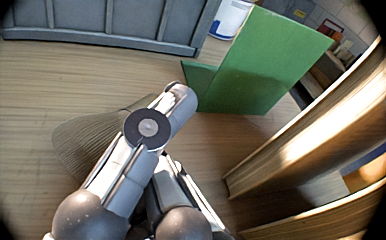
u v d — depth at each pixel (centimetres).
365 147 13.7
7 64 19.3
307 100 225.9
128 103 21.7
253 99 24.6
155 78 26.0
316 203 21.4
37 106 17.6
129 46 27.4
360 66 8.1
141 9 24.1
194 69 30.0
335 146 10.7
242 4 34.9
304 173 15.5
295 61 20.1
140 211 8.7
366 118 8.0
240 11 36.2
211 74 30.7
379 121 9.1
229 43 41.7
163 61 29.1
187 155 19.9
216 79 20.2
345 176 57.7
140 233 8.4
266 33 16.5
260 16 14.9
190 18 26.8
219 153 21.5
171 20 26.4
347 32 202.2
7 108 16.3
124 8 23.4
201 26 27.5
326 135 9.8
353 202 8.0
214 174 19.5
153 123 5.4
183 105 6.1
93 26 24.3
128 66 25.7
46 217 12.4
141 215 8.8
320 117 10.3
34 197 12.9
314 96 196.8
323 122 10.1
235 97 23.5
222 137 23.2
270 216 18.5
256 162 15.2
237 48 17.3
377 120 8.8
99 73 23.2
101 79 22.7
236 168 18.0
